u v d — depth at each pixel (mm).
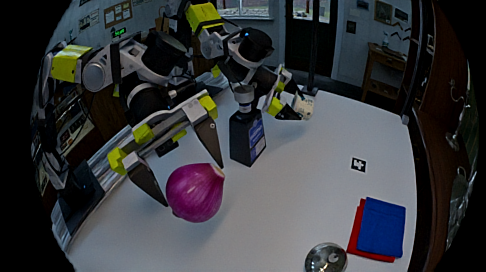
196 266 271
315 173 430
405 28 1778
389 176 398
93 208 320
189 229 330
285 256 287
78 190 303
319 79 2963
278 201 380
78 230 254
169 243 302
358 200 362
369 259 252
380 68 2432
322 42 2725
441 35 380
